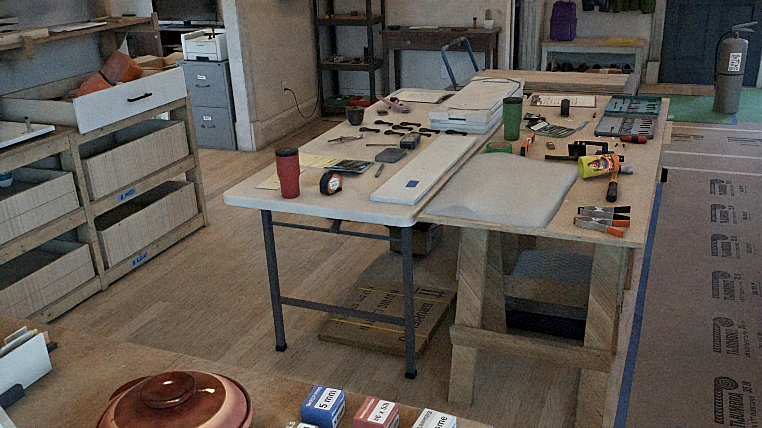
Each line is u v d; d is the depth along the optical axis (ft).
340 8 21.435
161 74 12.231
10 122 10.732
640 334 9.805
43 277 10.522
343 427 3.957
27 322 5.200
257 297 11.272
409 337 8.847
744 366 9.018
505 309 10.105
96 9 13.079
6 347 4.362
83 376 4.528
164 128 12.653
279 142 19.416
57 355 4.770
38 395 4.360
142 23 12.790
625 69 23.179
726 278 11.183
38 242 10.359
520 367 9.209
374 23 20.296
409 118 11.444
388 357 9.552
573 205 7.551
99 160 11.273
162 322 10.674
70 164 10.850
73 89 12.708
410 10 20.605
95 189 11.268
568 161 8.911
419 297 10.775
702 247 12.246
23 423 4.113
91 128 10.910
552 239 12.817
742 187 14.792
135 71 12.865
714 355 9.268
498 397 8.651
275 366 9.470
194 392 3.729
